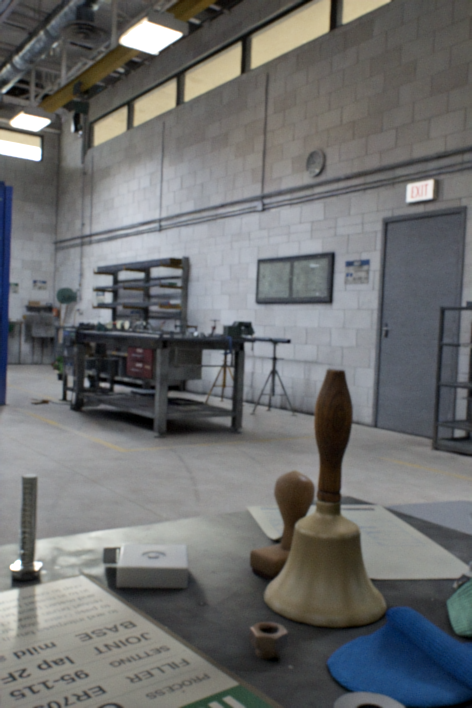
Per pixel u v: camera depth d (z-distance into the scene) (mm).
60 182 14466
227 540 587
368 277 7052
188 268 10056
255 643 375
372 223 7023
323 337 7613
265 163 8539
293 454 5229
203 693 334
